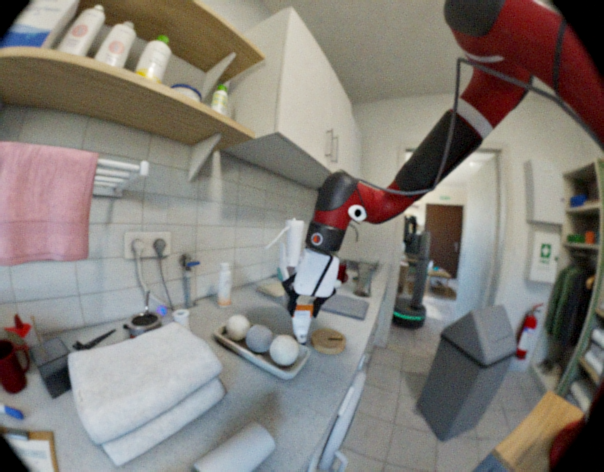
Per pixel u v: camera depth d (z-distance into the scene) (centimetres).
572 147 54.3
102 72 19.5
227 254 80.8
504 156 105.4
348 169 121.9
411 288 363.6
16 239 9.0
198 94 44.9
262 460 15.8
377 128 172.1
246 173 86.0
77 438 8.9
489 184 135.4
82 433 10.3
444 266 448.1
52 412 9.4
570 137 53.5
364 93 162.1
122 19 25.1
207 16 34.2
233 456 14.3
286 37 53.0
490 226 134.3
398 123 159.9
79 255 16.4
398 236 164.0
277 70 55.0
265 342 40.4
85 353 17.7
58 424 8.4
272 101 56.1
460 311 185.7
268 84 57.2
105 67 19.4
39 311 23.9
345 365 39.0
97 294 39.0
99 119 34.4
